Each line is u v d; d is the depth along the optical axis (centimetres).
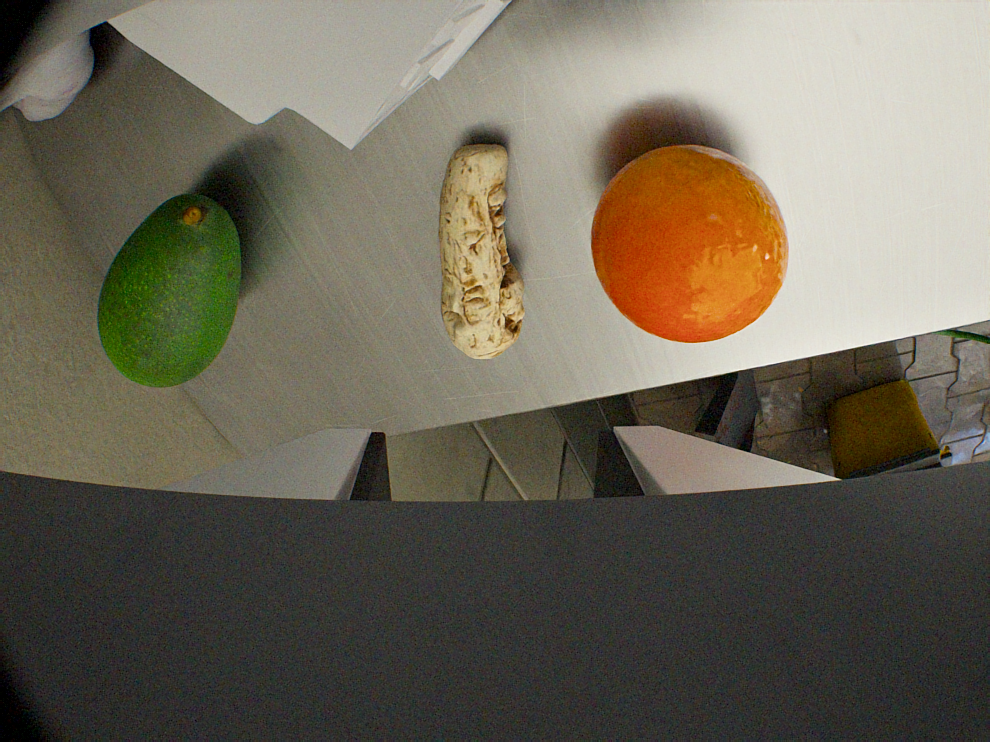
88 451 23.4
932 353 127.6
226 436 33.2
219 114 18.8
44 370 21.1
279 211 22.0
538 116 18.8
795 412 145.9
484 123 19.1
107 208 21.9
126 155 19.9
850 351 130.7
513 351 26.1
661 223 15.3
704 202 15.1
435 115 19.0
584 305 24.1
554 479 90.3
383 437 7.3
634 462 6.8
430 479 57.9
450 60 15.0
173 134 19.3
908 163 17.9
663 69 17.2
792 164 18.9
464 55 17.4
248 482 5.3
